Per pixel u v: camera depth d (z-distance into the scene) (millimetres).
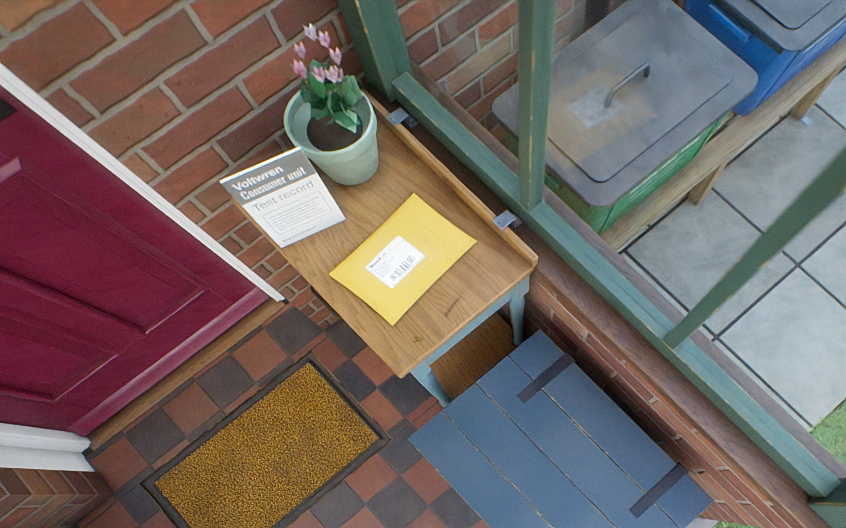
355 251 1056
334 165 1003
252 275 1674
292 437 1794
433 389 1355
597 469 1176
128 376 1715
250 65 936
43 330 1373
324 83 898
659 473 1176
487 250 1075
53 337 1409
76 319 1402
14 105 949
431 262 1050
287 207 979
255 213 956
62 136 1041
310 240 1073
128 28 769
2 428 1482
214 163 1040
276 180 912
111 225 1252
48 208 1137
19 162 1021
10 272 1189
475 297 1056
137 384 1758
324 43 855
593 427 1193
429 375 1245
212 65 891
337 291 1054
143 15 769
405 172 1104
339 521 1741
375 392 1821
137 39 787
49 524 1628
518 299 1259
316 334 1856
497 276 1065
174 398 1807
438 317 1047
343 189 1095
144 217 1304
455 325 1045
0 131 965
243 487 1755
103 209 1216
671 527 1155
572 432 1190
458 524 1745
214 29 849
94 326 1461
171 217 1302
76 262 1278
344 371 1833
